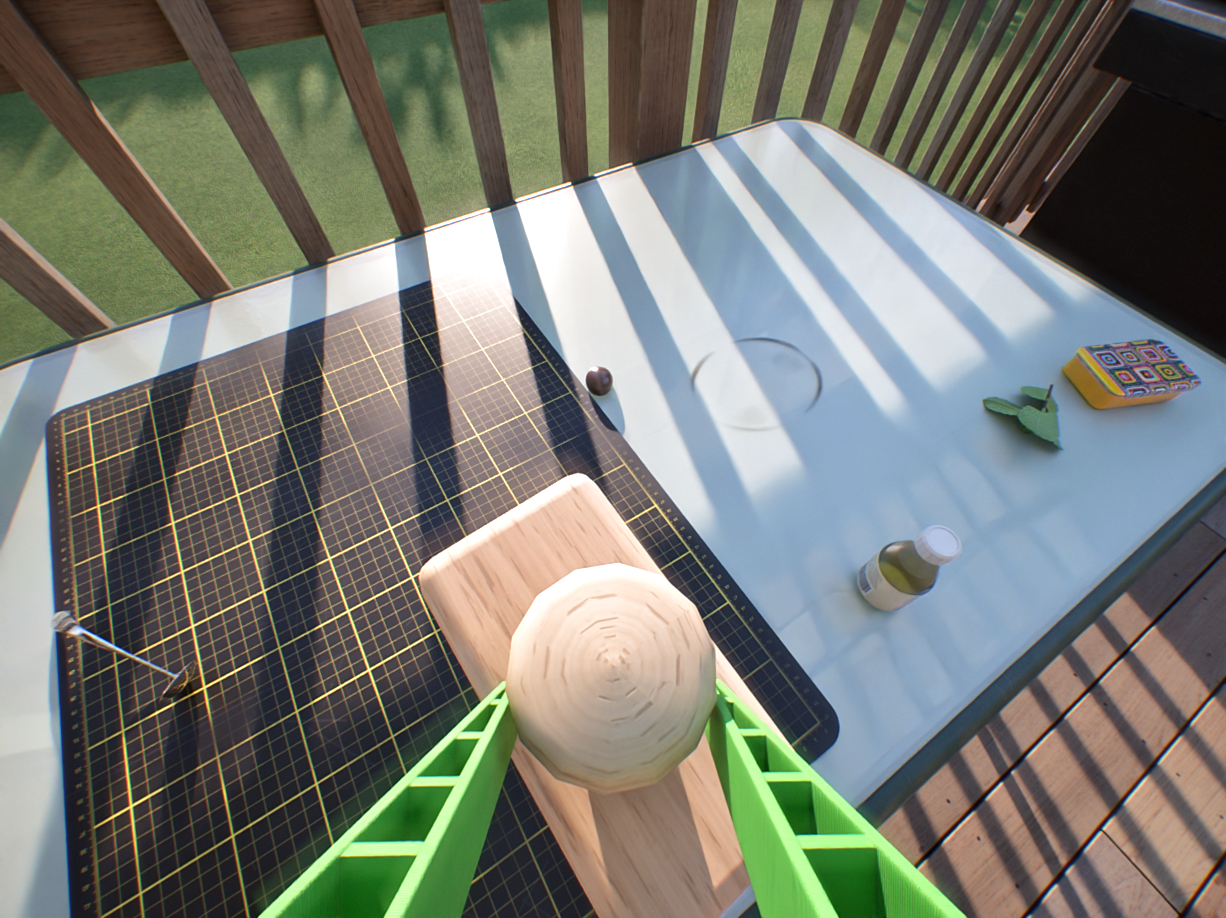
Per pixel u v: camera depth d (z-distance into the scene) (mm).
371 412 489
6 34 399
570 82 654
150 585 394
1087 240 1123
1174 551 1214
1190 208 971
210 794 323
